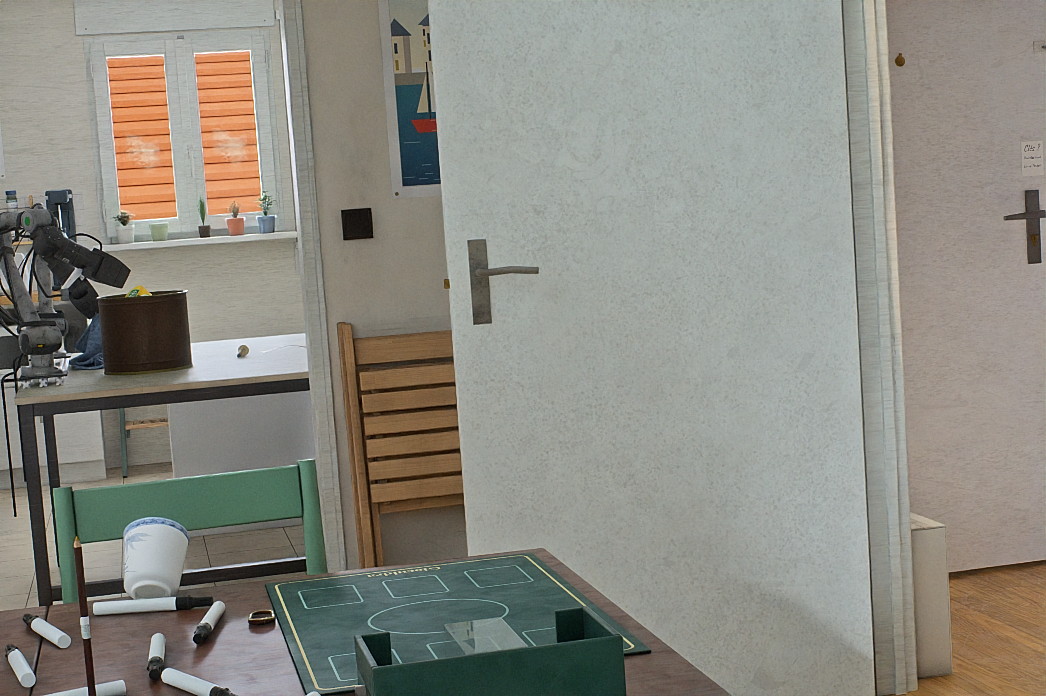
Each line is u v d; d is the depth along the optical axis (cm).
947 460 482.3
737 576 365.4
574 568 359.3
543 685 136.0
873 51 365.3
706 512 363.0
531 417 355.0
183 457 617.3
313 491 236.7
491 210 349.8
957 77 473.5
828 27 358.2
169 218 811.4
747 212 358.8
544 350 354.2
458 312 350.5
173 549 197.5
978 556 487.1
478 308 350.7
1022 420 486.8
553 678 136.2
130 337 488.1
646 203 355.0
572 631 147.4
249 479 234.7
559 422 356.1
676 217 356.4
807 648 369.5
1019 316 483.9
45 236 468.7
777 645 368.3
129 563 196.0
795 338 362.9
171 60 805.3
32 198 798.3
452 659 134.1
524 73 348.5
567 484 357.5
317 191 436.4
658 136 354.2
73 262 474.7
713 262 358.5
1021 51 477.5
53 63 797.2
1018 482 488.1
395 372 429.2
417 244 443.6
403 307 444.1
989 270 480.6
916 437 479.4
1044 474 489.9
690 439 361.1
